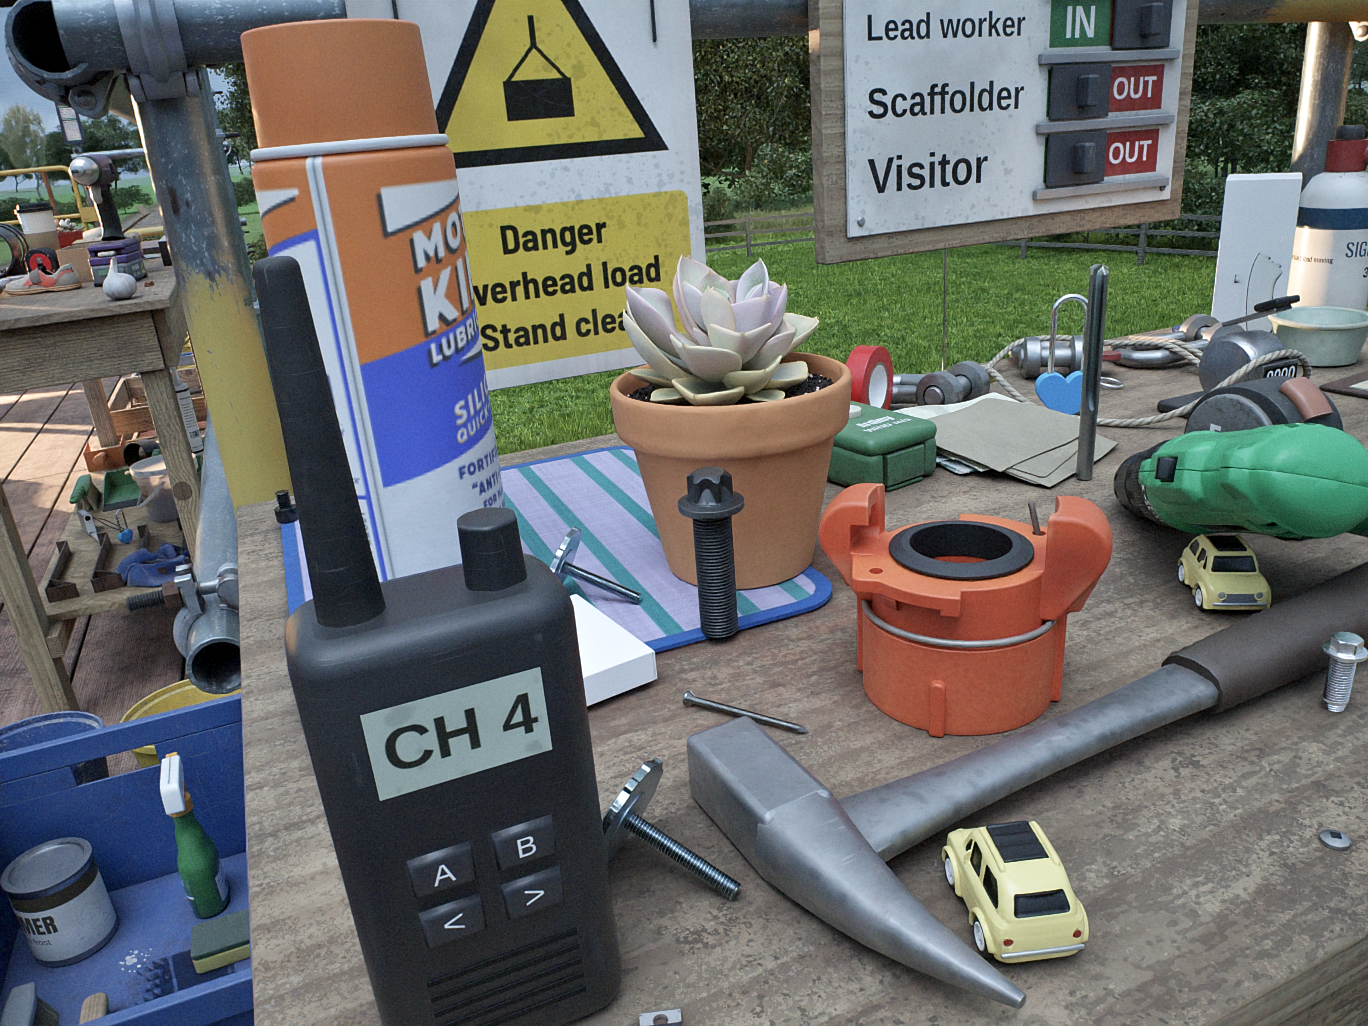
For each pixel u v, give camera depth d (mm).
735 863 288
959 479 574
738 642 412
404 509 426
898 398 707
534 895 216
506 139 684
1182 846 280
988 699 332
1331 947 242
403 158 384
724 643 412
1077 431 602
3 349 1669
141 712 1621
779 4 739
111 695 2038
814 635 413
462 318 423
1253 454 347
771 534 436
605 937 233
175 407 1820
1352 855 271
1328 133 1100
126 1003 1246
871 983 244
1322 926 248
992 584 324
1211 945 246
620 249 742
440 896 209
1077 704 351
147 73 603
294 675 187
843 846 260
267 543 559
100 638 2296
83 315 1679
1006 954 239
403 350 404
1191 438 419
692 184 749
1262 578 398
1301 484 336
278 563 530
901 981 244
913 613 334
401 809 199
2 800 1343
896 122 784
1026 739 305
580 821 218
